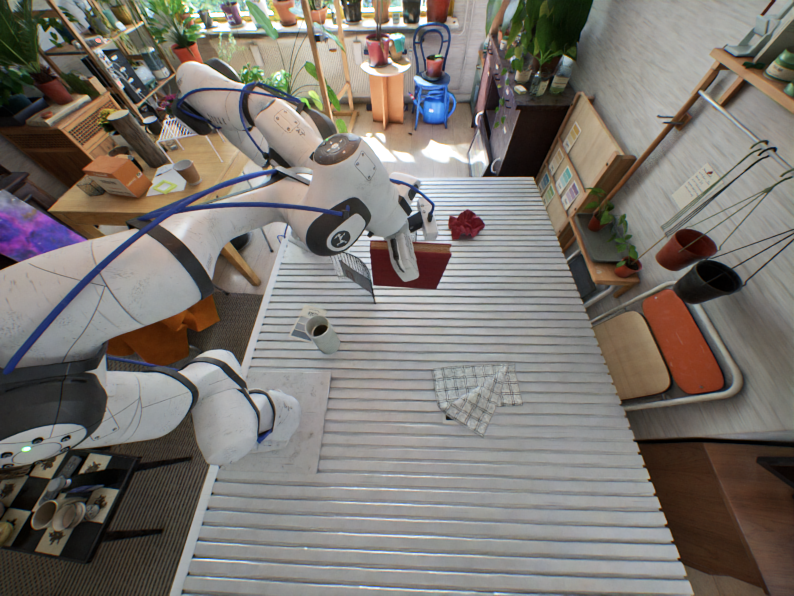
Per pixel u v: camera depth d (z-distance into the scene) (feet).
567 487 2.511
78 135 7.255
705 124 3.057
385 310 3.586
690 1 3.260
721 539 2.841
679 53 3.390
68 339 0.875
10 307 0.778
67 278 0.830
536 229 4.239
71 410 0.898
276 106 1.694
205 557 2.358
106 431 1.241
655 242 3.653
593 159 4.575
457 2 8.875
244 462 2.676
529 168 6.545
